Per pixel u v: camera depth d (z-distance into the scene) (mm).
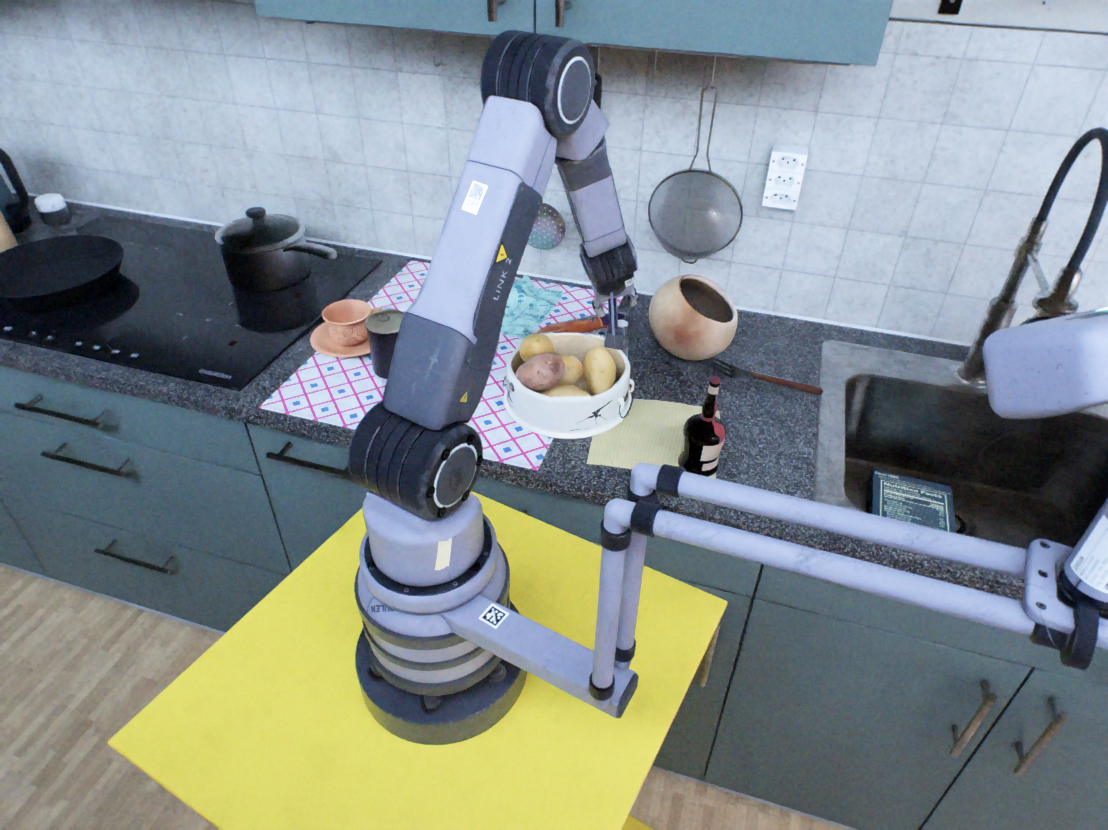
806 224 1393
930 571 1003
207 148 1709
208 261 1663
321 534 1432
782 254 1440
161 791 1638
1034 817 1273
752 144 1339
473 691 836
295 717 857
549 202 1526
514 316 1493
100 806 1612
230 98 1613
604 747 833
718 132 1344
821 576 454
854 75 1226
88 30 1622
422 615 742
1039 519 1329
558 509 1186
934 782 1301
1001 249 1314
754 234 1434
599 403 1171
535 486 1142
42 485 1655
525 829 764
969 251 1332
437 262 660
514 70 632
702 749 1464
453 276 652
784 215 1395
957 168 1260
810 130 1295
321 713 861
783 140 1319
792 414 1255
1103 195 955
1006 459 1354
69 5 1600
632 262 895
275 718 856
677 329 1293
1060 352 348
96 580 1855
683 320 1286
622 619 648
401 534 698
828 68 1232
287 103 1578
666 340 1319
